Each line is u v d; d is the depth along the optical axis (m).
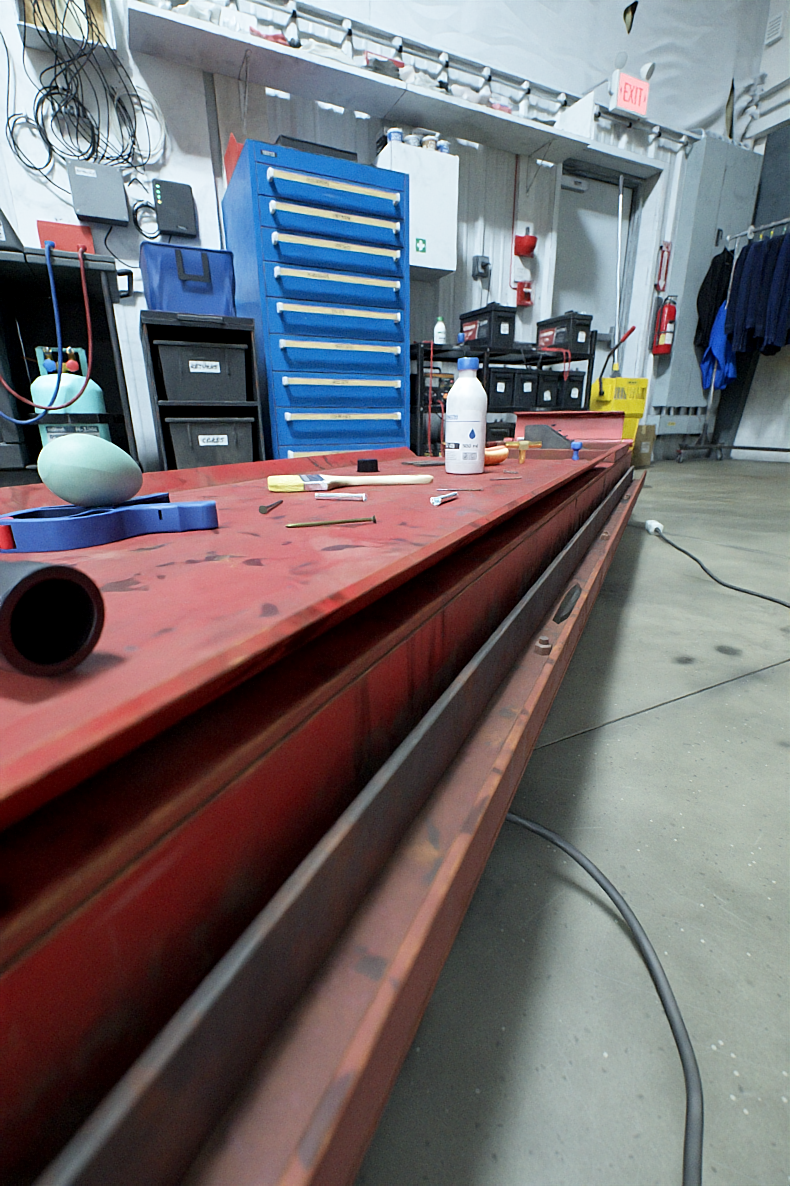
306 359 2.458
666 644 0.872
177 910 0.154
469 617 0.377
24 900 0.118
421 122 2.998
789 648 0.854
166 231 2.613
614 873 0.432
